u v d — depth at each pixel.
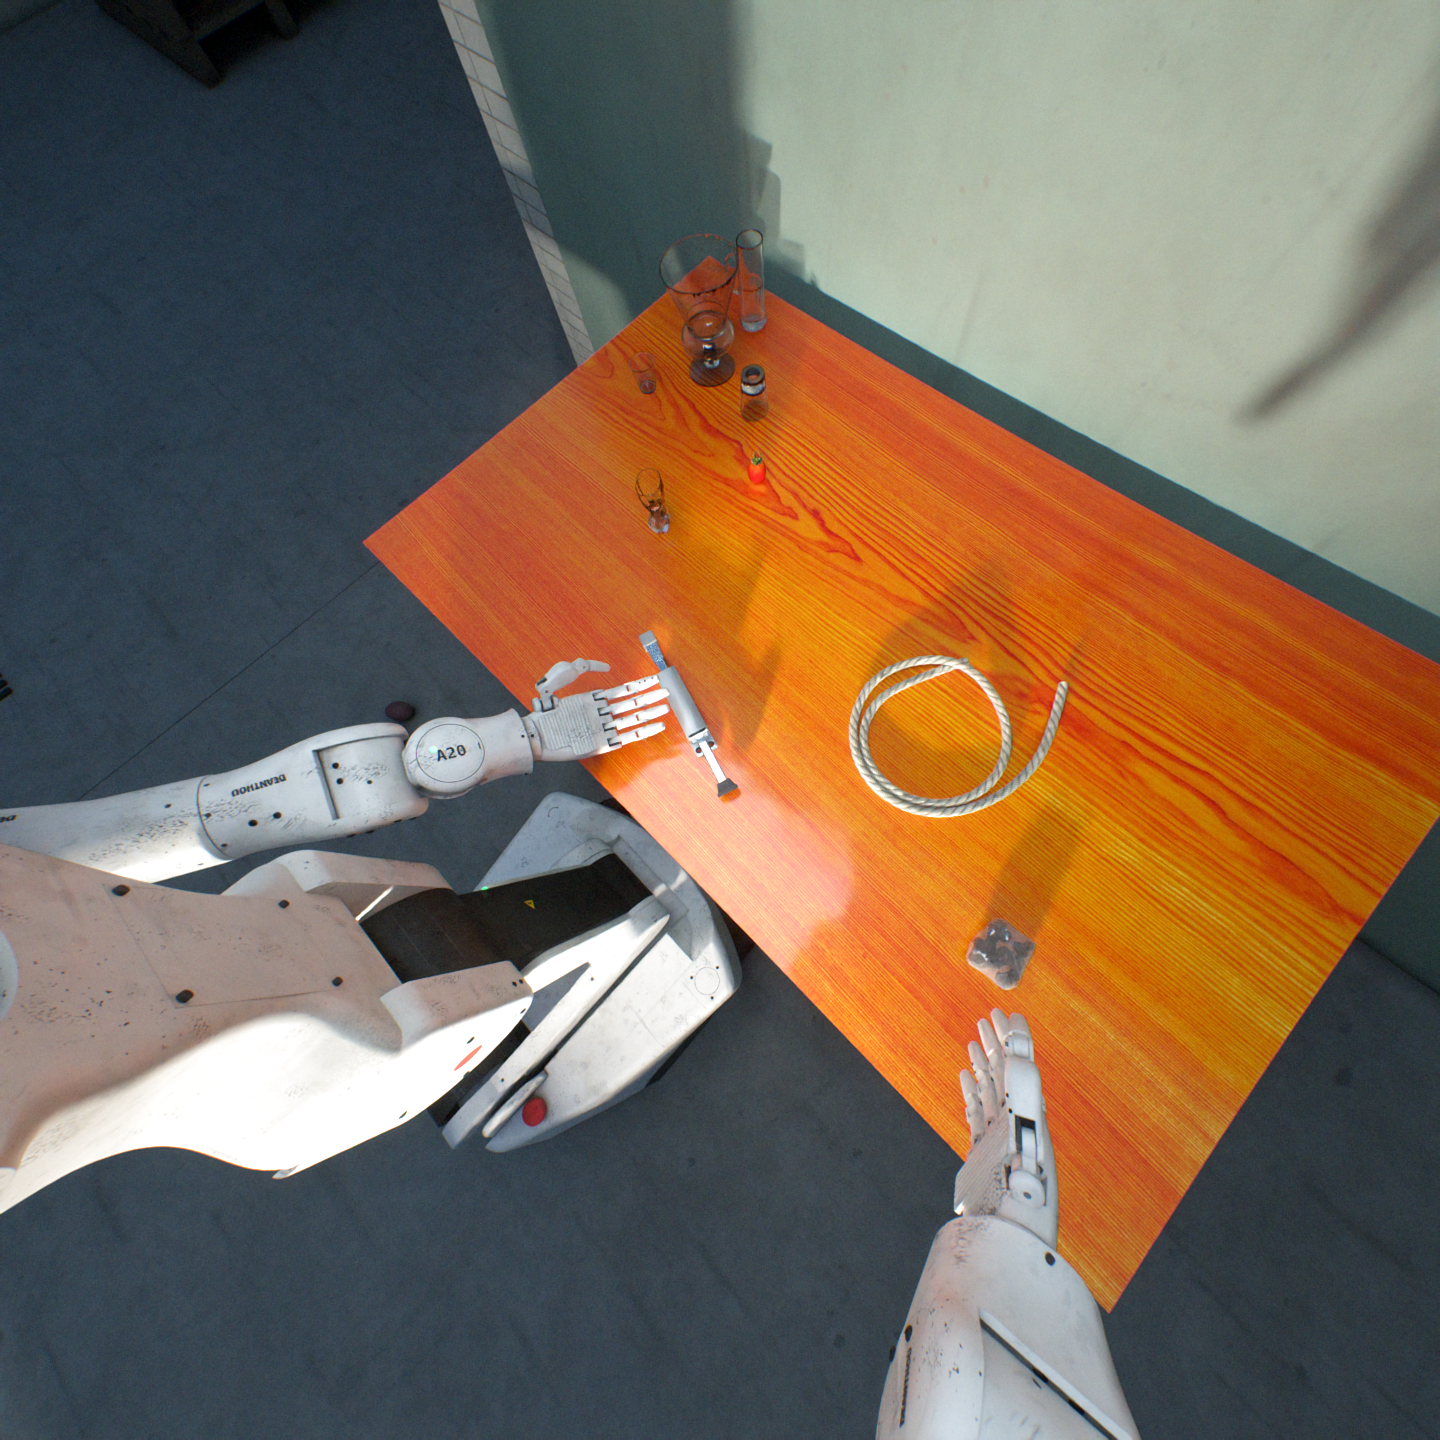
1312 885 0.618
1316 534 0.727
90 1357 1.211
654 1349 1.127
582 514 0.864
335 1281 1.210
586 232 1.326
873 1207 1.164
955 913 0.638
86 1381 1.199
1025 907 0.634
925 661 0.722
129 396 2.121
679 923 1.040
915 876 0.654
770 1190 1.187
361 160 2.456
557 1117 0.932
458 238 2.252
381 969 0.430
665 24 0.847
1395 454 0.624
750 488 0.851
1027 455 0.823
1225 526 0.793
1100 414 0.798
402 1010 0.400
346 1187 1.261
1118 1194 0.550
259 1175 1.284
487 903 0.646
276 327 2.177
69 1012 0.229
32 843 0.420
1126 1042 0.587
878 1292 1.123
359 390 2.040
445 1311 1.176
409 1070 0.420
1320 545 0.733
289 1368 1.173
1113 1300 0.528
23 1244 1.286
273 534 1.866
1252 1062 0.574
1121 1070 0.580
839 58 0.719
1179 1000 0.595
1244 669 0.697
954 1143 0.572
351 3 2.846
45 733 1.697
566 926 0.722
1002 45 0.608
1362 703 0.673
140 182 2.531
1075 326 0.742
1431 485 0.623
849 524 0.815
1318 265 0.564
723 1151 1.215
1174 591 0.737
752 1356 1.111
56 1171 0.256
